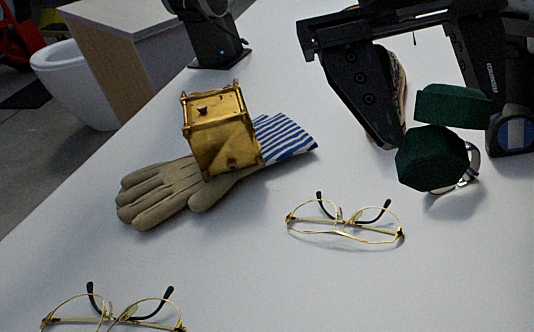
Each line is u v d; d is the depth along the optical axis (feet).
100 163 2.429
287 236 1.980
